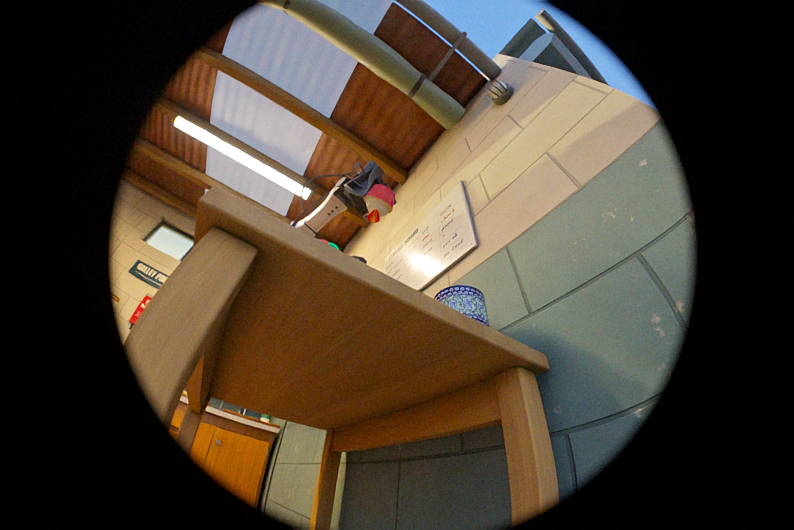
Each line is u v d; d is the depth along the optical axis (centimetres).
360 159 204.0
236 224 23.0
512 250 65.3
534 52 131.4
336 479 72.4
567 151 63.9
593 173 53.7
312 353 40.7
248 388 58.6
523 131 87.2
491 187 88.4
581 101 67.0
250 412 203.2
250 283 29.0
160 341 15.3
